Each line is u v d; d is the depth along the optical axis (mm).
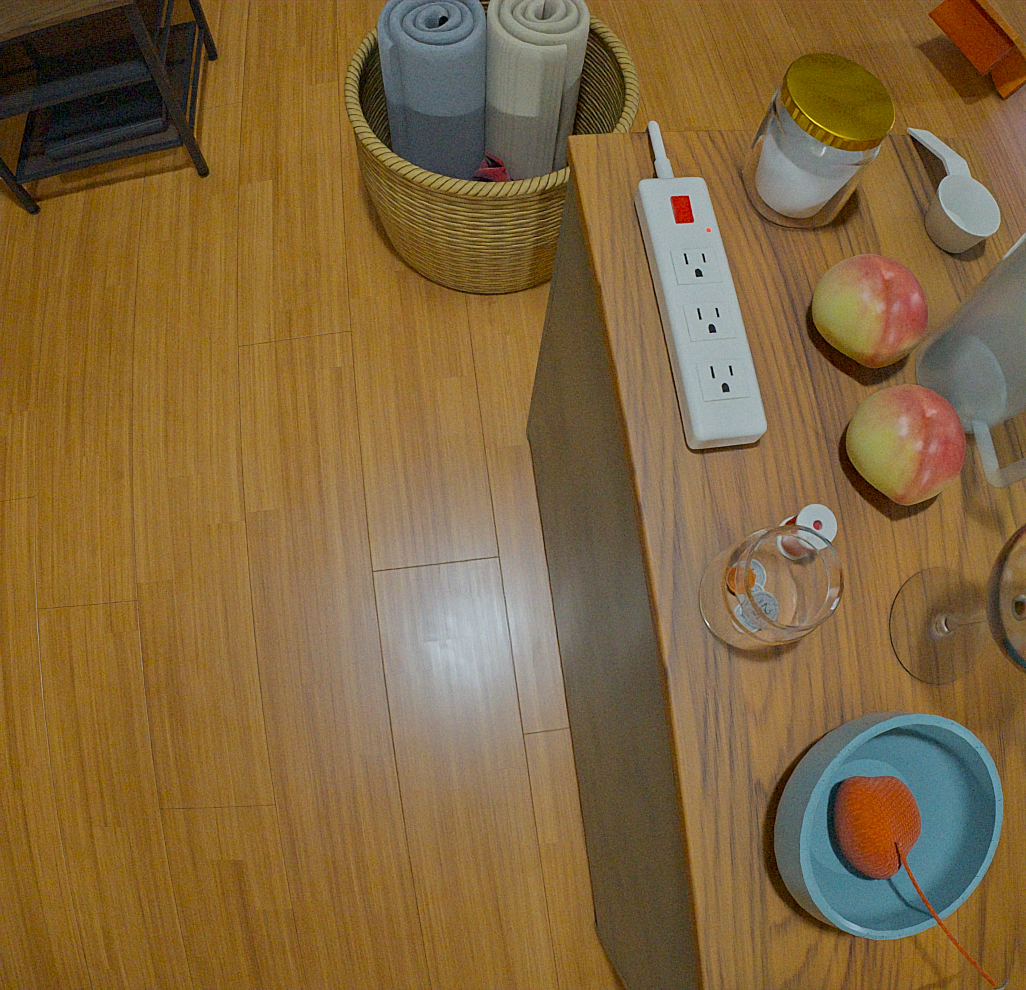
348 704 1268
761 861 518
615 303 612
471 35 1064
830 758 462
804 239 632
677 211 594
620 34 1603
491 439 1377
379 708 1268
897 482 533
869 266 550
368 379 1396
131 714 1247
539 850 1221
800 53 1616
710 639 555
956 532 578
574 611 1026
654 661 598
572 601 1035
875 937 428
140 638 1278
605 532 745
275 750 1245
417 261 1378
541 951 1180
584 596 924
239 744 1245
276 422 1373
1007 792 530
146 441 1358
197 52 1444
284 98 1538
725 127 1550
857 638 557
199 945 1157
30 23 982
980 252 640
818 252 630
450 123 1218
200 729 1248
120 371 1388
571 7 1077
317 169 1495
